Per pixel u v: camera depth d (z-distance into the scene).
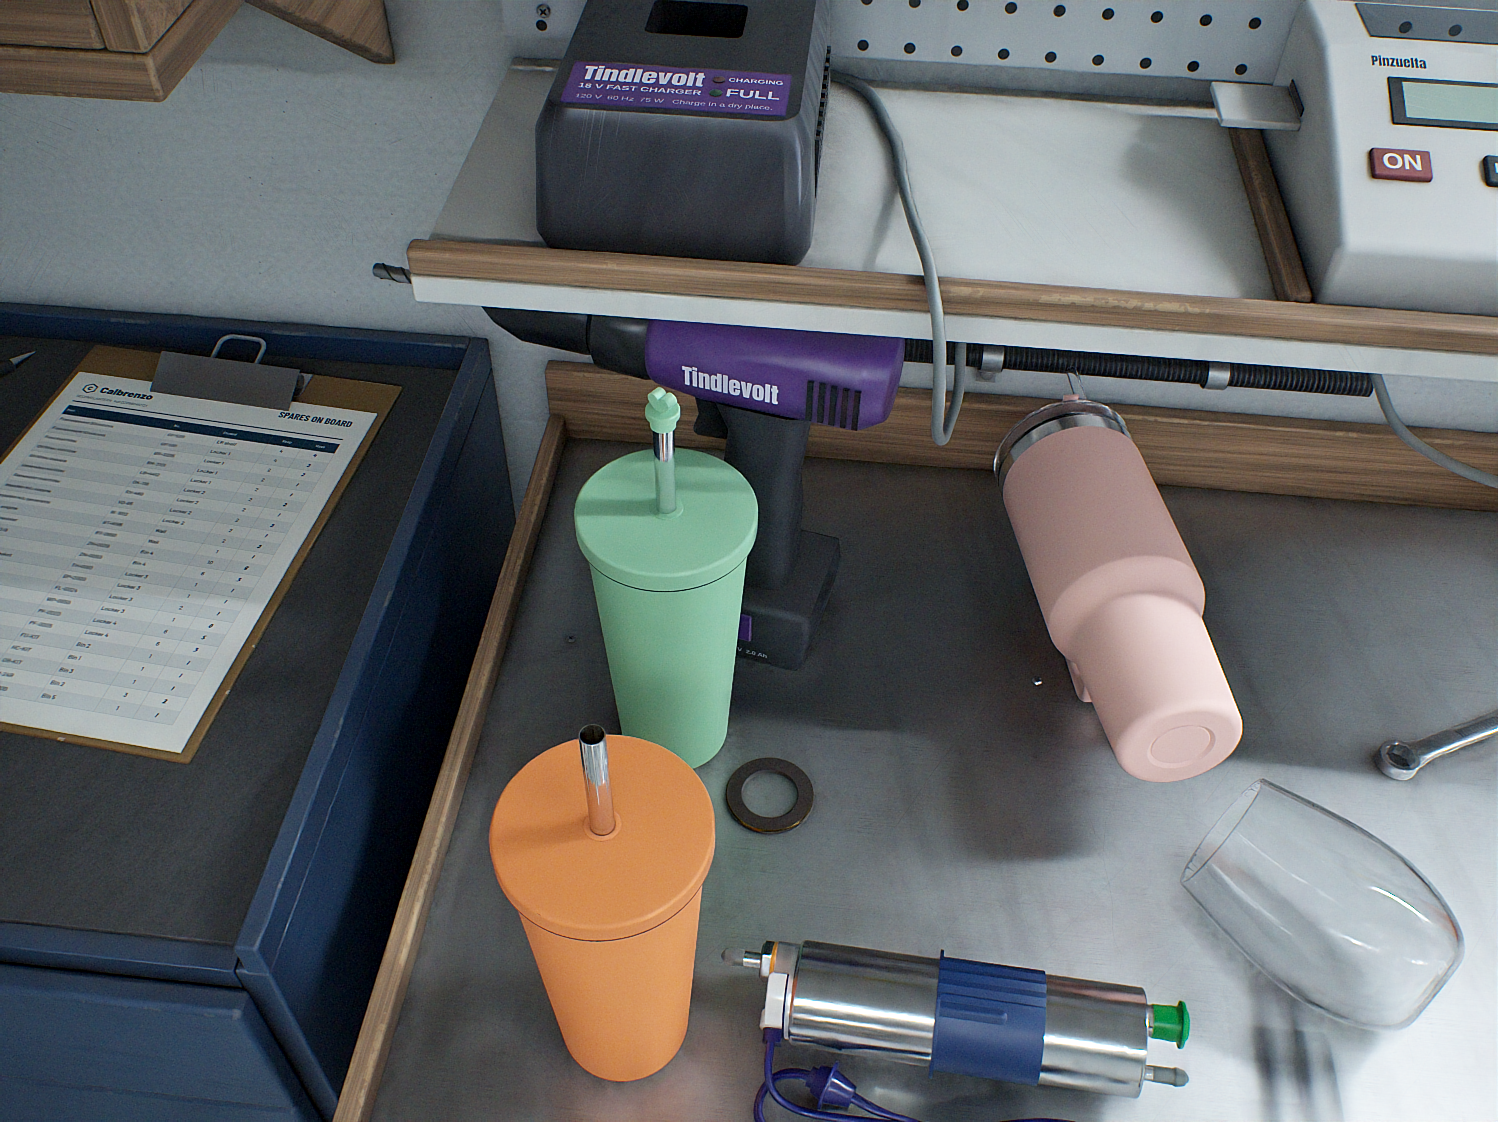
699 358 0.671
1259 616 0.857
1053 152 0.704
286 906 0.641
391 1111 0.635
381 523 0.826
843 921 0.707
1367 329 0.588
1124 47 0.713
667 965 0.560
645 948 0.534
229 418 0.884
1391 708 0.809
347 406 0.896
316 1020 0.696
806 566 0.806
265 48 0.783
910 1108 0.640
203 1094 0.708
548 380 0.926
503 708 0.798
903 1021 0.619
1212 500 0.930
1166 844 0.742
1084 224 0.658
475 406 0.903
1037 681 0.817
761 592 0.791
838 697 0.808
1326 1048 0.663
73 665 0.740
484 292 0.622
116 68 0.457
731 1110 0.638
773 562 0.774
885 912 0.711
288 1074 0.698
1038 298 0.594
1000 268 0.631
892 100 0.739
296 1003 0.665
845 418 0.666
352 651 0.730
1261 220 0.648
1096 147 0.708
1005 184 0.682
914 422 0.920
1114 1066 0.604
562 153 0.593
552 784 0.546
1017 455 0.807
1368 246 0.580
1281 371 0.857
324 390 0.907
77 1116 0.756
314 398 0.901
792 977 0.634
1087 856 0.736
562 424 0.943
